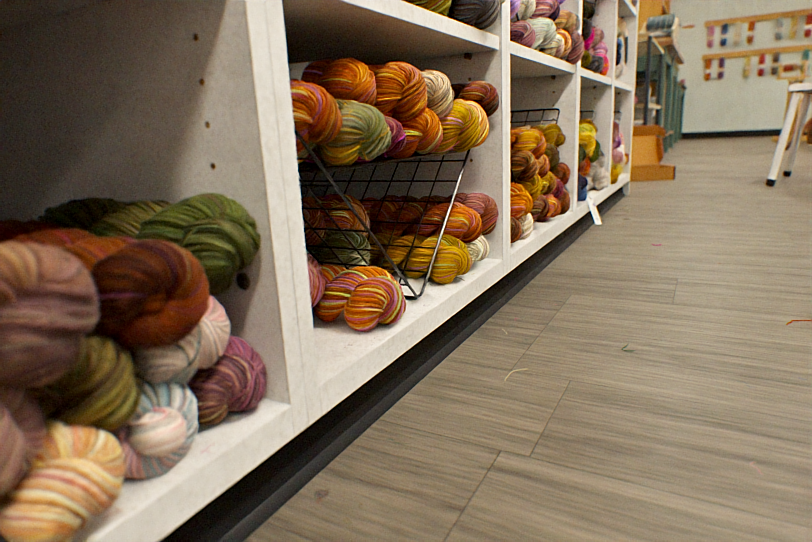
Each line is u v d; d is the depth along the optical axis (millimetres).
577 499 461
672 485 472
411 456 533
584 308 934
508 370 711
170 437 348
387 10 544
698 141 7136
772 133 7520
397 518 449
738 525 422
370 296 582
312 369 472
